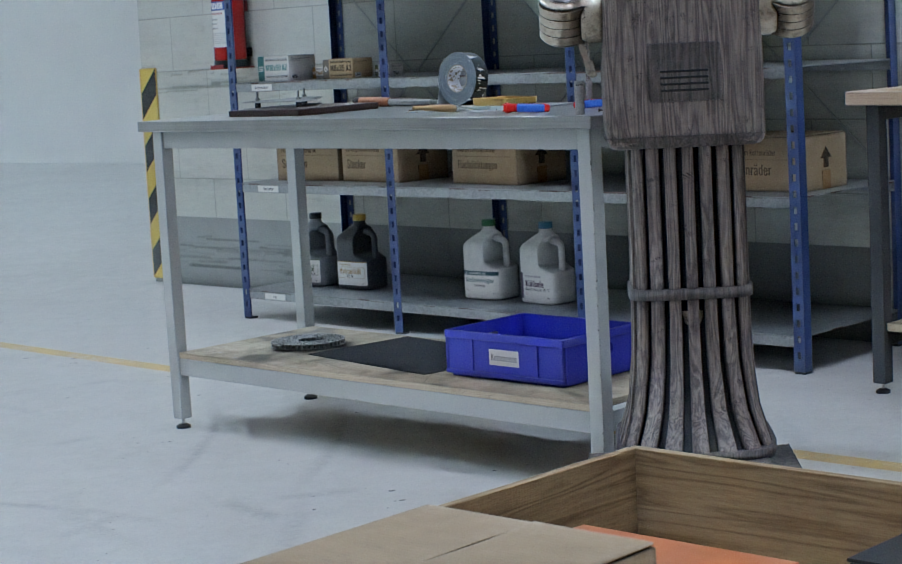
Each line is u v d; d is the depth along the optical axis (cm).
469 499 312.5
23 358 697.9
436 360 511.0
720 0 383.9
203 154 871.0
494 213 743.3
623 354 478.0
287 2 816.5
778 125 648.6
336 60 729.2
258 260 853.2
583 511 333.6
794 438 495.8
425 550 183.0
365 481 475.6
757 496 325.3
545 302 677.9
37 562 413.7
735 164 390.8
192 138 531.6
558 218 724.9
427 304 695.6
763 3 391.9
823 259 643.0
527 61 725.0
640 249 394.7
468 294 704.8
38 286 915.1
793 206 576.7
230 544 421.7
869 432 497.2
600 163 432.5
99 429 558.4
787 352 623.2
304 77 752.4
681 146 389.1
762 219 658.8
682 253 395.2
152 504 462.6
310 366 513.7
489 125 446.4
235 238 862.5
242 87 751.6
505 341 473.1
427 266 778.0
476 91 509.6
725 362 395.3
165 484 483.3
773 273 658.4
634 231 395.2
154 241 904.8
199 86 866.5
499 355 475.8
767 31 395.3
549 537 185.3
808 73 637.0
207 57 859.7
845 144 606.6
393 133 474.8
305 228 582.0
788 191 594.9
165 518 448.1
